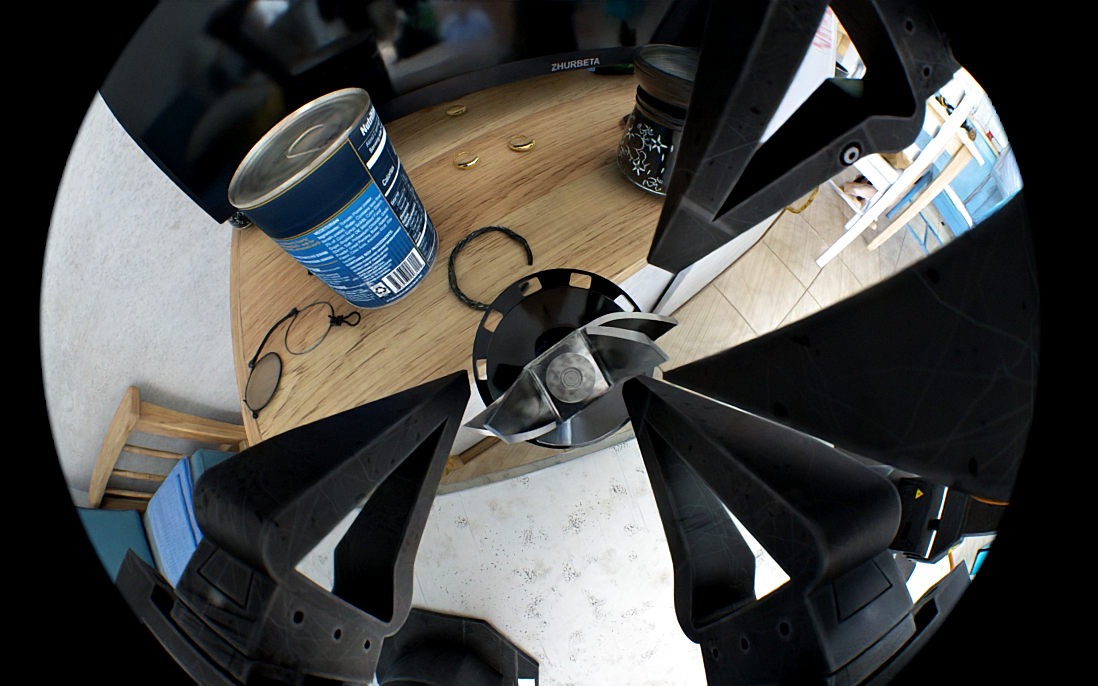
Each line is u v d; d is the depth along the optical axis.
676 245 0.064
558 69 0.212
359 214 0.126
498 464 0.716
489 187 0.227
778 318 0.816
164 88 0.061
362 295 0.172
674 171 0.054
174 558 0.214
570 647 0.216
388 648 0.205
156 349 0.264
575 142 0.245
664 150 0.172
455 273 0.198
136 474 0.256
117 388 0.206
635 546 0.259
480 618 0.234
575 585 0.247
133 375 0.235
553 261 0.198
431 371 0.174
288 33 0.098
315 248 0.124
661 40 0.203
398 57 0.155
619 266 0.194
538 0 0.149
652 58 0.152
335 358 0.180
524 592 0.246
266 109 0.133
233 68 0.092
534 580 0.251
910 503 0.141
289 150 0.101
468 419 0.377
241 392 0.173
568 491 0.287
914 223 0.982
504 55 0.186
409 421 0.060
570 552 0.262
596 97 0.277
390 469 0.052
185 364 0.332
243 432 0.494
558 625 0.229
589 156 0.236
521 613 0.236
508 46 0.179
